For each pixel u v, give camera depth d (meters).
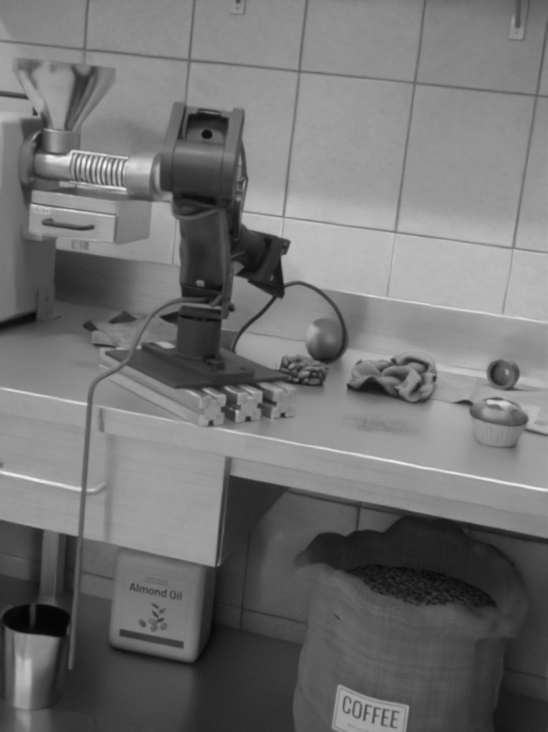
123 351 1.602
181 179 1.308
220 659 2.049
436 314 1.945
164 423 1.467
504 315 1.917
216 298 1.526
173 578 1.980
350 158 1.955
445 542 1.849
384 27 1.896
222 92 1.996
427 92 1.897
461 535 1.841
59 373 1.628
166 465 1.506
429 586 1.797
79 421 1.502
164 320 2.005
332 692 1.658
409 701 1.606
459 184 1.911
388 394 1.711
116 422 1.487
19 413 1.525
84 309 2.093
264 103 1.978
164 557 1.988
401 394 1.680
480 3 1.845
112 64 2.043
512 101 1.861
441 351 1.955
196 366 1.519
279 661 2.064
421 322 1.955
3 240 1.800
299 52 1.944
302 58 1.944
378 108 1.925
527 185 1.880
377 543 1.857
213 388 1.513
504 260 1.915
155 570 1.985
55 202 1.772
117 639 2.030
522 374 1.924
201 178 1.306
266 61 1.963
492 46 1.853
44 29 2.067
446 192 1.920
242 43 1.969
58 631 1.891
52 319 1.970
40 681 1.809
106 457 1.529
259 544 2.147
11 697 1.822
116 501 1.538
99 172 1.793
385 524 2.068
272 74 1.965
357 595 1.580
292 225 2.007
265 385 1.523
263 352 1.900
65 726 1.786
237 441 1.443
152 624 2.008
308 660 1.710
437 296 1.959
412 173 1.930
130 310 2.106
